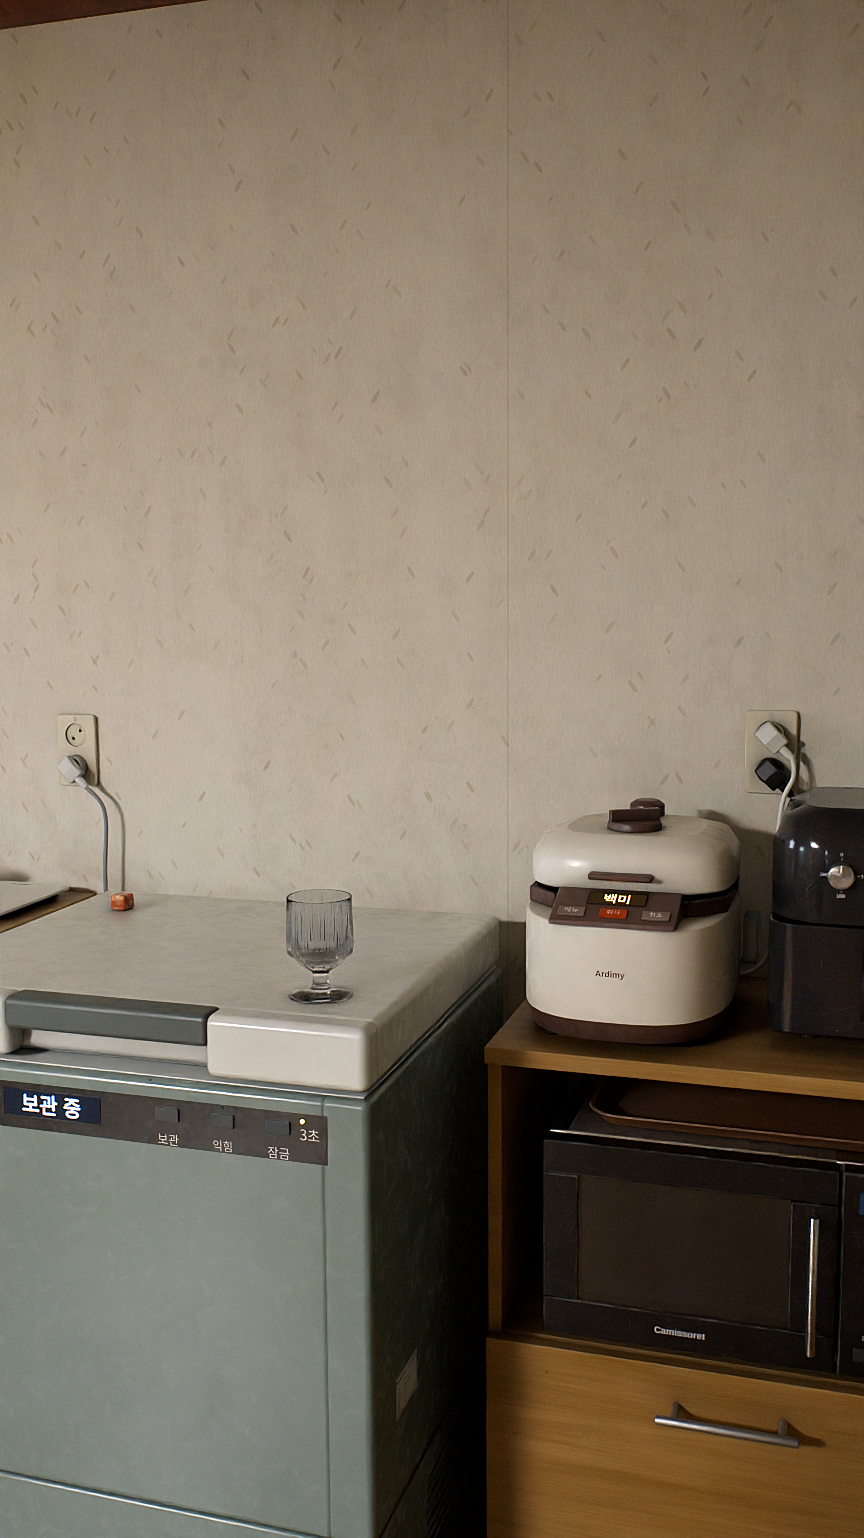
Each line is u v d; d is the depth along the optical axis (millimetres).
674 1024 1734
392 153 2109
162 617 2316
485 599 2151
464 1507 2034
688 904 1770
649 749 2105
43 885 2380
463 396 2122
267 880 2319
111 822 2392
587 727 2129
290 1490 1682
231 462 2247
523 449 2105
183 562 2293
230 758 2311
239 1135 1643
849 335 1951
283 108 2150
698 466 2033
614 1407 1788
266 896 2323
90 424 2312
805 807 1756
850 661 2004
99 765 2385
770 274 1972
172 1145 1671
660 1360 1772
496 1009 2116
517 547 2126
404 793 2229
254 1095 1632
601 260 2038
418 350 2134
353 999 1693
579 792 2145
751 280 1980
